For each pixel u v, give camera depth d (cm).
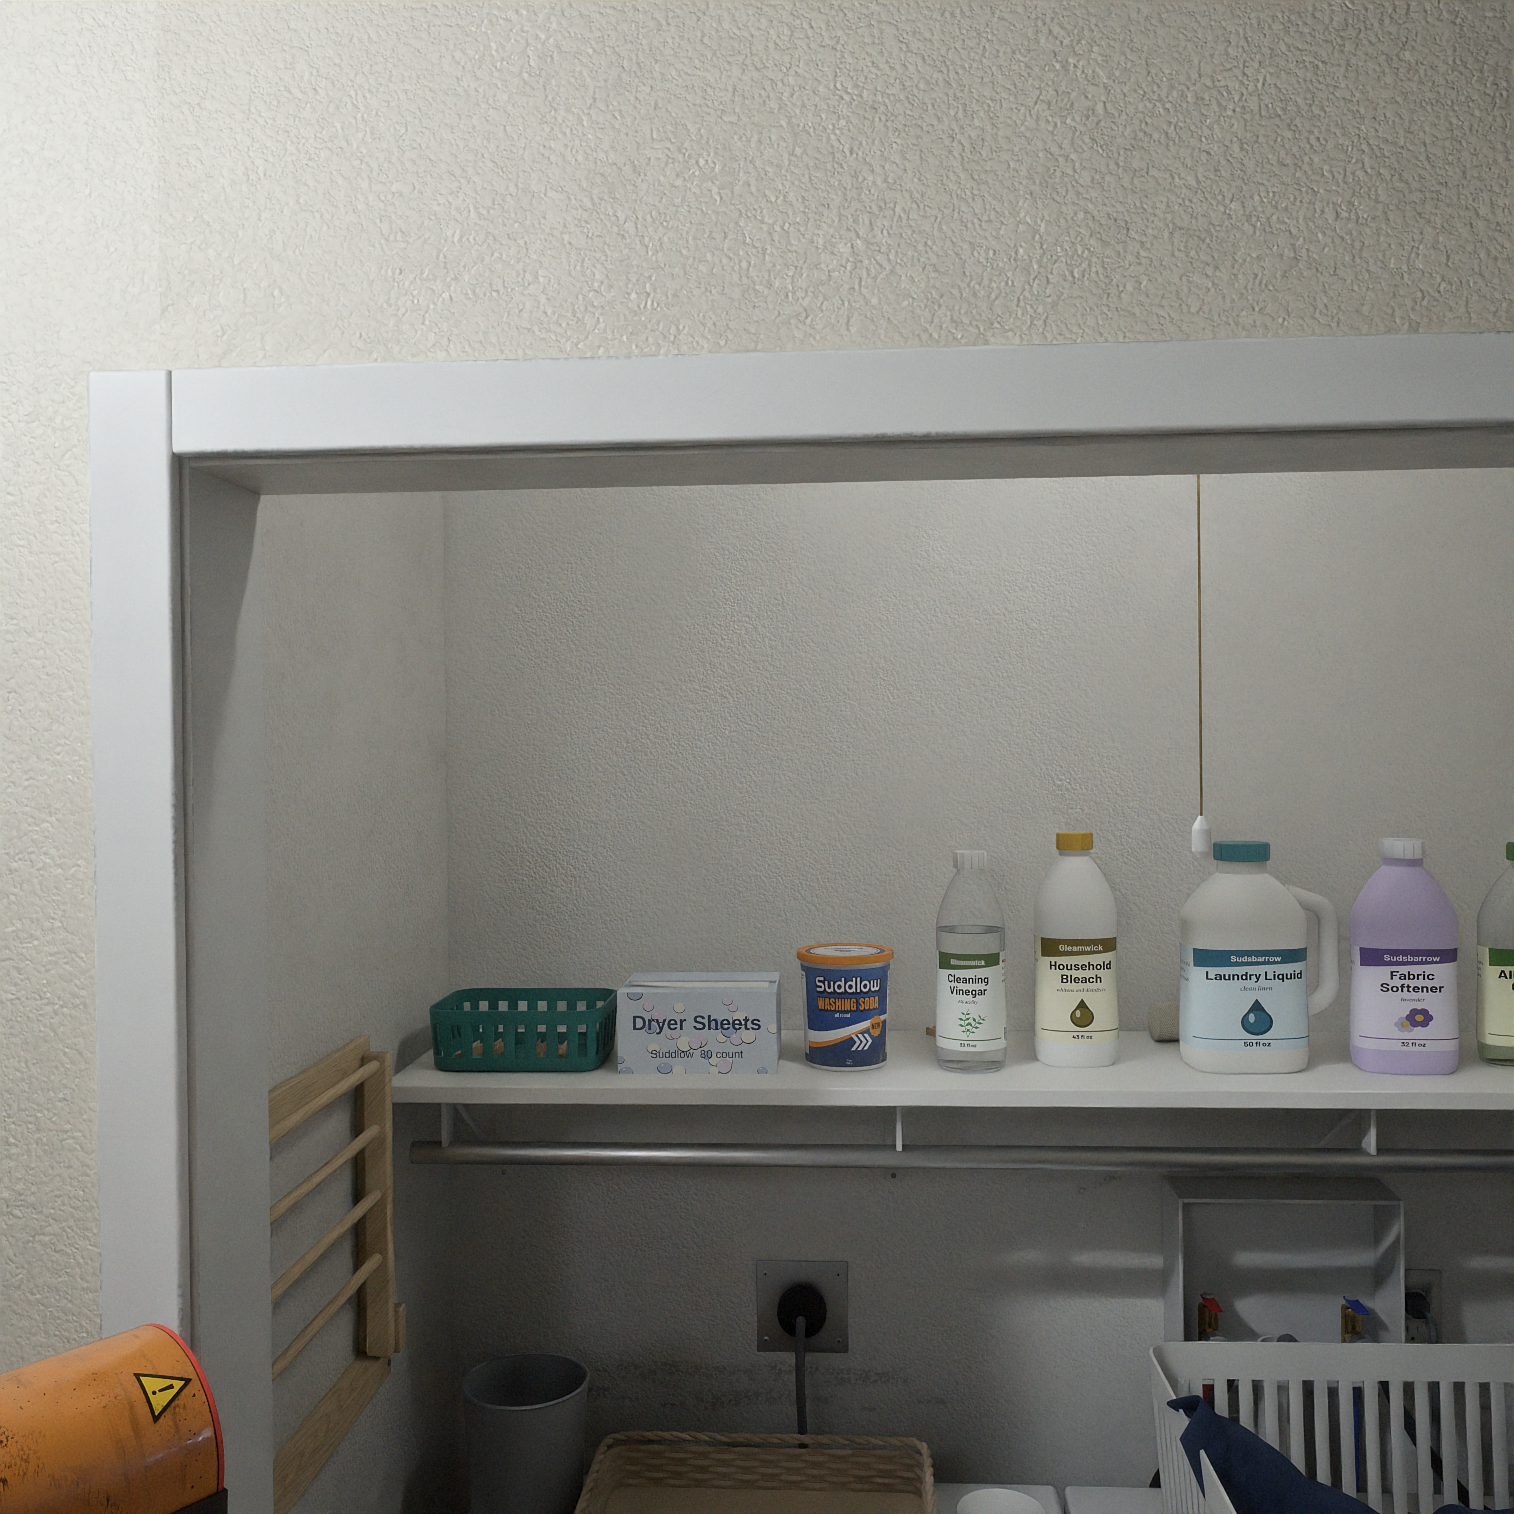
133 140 98.3
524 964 183.1
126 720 97.0
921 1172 180.0
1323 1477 141.6
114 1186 97.3
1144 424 92.4
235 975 104.8
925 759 179.6
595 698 182.3
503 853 183.2
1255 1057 154.2
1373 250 92.9
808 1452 166.0
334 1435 134.1
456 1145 157.4
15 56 98.8
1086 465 101.5
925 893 179.7
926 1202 180.0
